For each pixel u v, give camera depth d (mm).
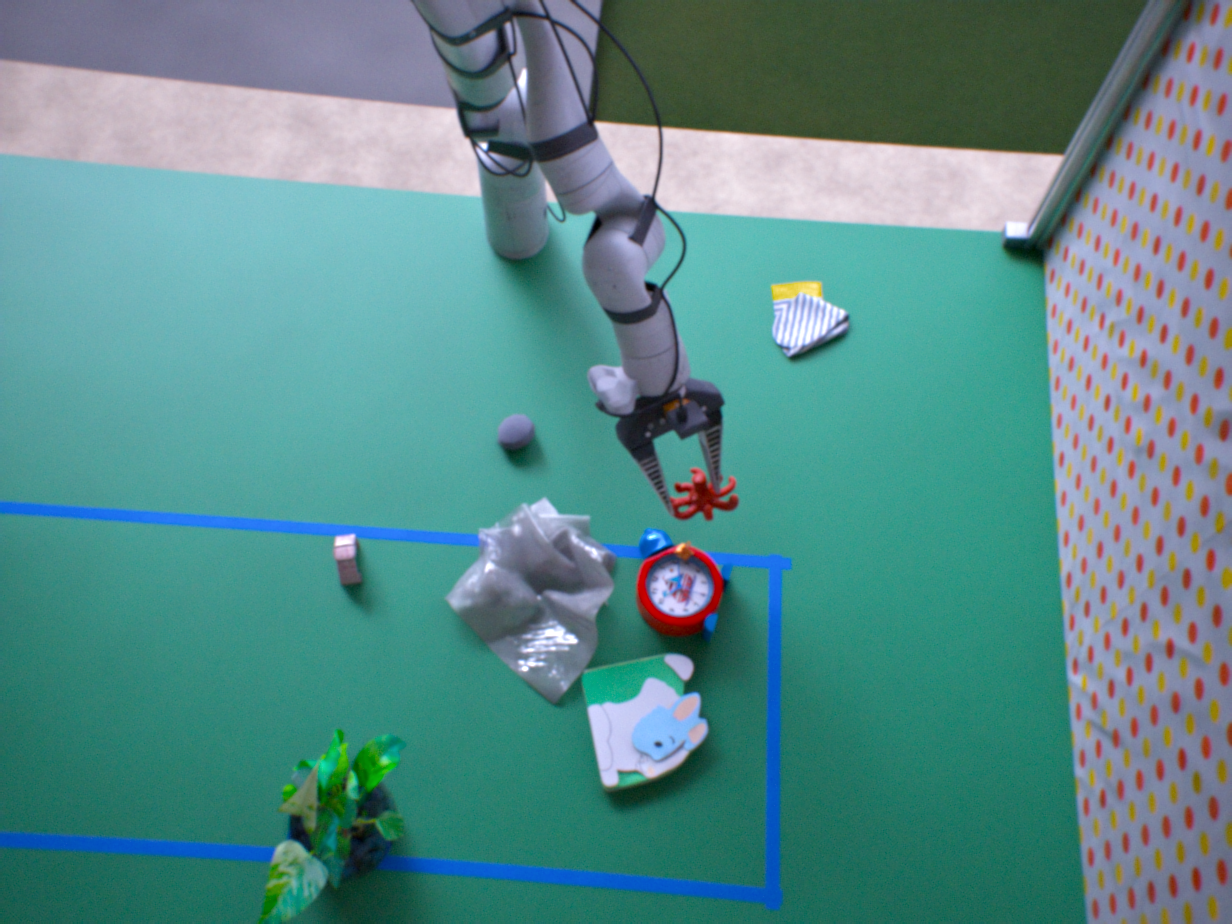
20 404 1895
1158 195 1584
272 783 1693
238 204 2028
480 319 1955
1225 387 1363
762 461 1870
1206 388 1406
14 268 1980
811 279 1985
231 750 1709
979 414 1900
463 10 1301
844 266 1994
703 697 1738
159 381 1911
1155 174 1600
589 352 1935
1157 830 1451
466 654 1758
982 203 2889
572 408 1900
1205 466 1392
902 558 1815
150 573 1800
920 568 1810
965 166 2926
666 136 2955
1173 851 1410
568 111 1370
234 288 1971
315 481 1853
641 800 1687
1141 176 1644
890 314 1963
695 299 1971
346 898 1641
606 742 1693
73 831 1671
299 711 1728
